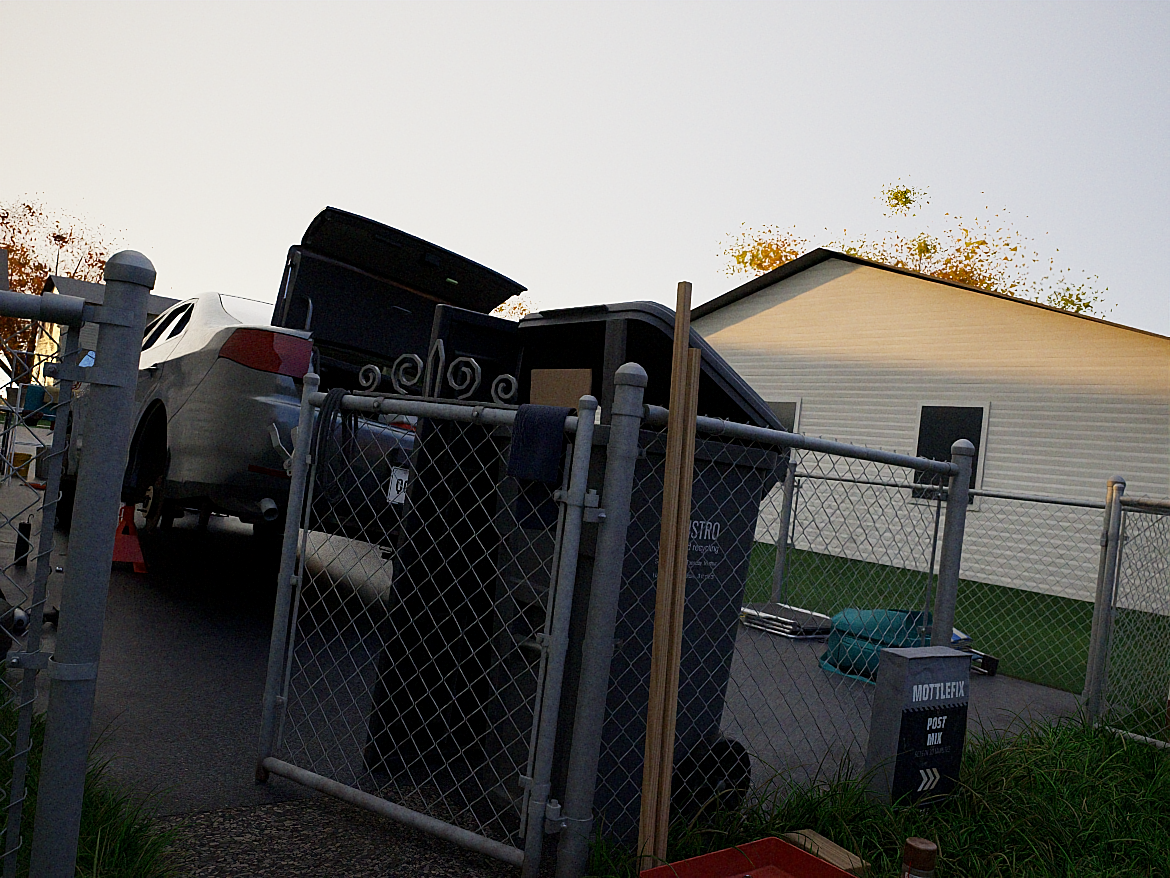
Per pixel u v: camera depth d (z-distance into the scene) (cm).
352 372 424.7
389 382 436.9
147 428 440.3
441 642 241.4
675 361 189.8
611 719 201.2
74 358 123.8
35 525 592.1
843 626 446.4
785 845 199.6
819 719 342.3
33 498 748.7
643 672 206.1
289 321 407.0
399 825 200.4
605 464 197.5
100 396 121.0
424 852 188.6
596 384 256.1
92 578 121.0
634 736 206.3
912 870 178.5
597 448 199.6
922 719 235.8
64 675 119.4
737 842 199.2
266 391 353.0
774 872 198.1
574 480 180.3
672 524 186.5
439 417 198.1
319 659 340.1
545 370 221.9
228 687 288.0
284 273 407.6
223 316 419.3
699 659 204.7
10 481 814.4
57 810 119.5
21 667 121.6
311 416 217.1
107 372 120.7
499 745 224.7
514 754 220.1
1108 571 341.8
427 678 240.1
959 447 268.9
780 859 199.9
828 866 190.3
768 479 232.6
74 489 600.3
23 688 122.0
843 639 444.3
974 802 236.1
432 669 240.7
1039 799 245.3
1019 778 258.9
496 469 245.3
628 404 181.4
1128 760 296.1
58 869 119.8
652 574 205.0
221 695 278.5
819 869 191.8
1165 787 271.7
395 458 372.0
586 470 180.6
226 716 259.1
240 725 253.0
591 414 180.7
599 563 181.5
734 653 457.5
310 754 237.6
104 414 121.1
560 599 179.5
